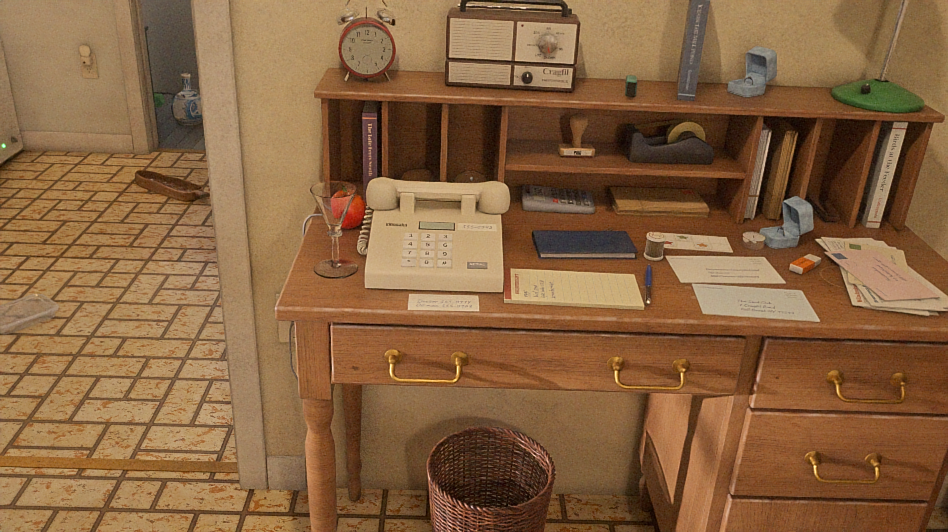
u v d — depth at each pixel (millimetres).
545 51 1399
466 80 1440
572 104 1403
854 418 1295
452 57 1424
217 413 2197
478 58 1423
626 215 1529
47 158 3808
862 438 1312
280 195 1644
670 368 1252
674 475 1610
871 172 1513
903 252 1414
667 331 1203
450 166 1613
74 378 2308
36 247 3008
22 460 1999
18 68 3736
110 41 3689
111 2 3617
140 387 2284
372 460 1930
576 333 1226
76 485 1935
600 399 1863
